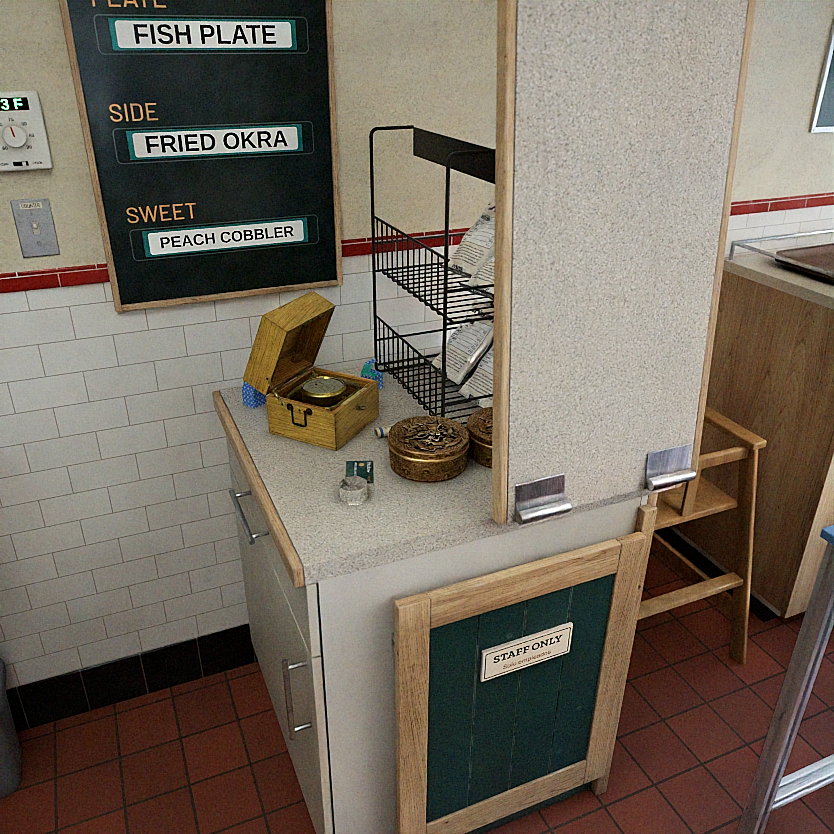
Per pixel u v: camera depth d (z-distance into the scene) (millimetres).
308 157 1684
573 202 1161
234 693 2150
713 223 1284
